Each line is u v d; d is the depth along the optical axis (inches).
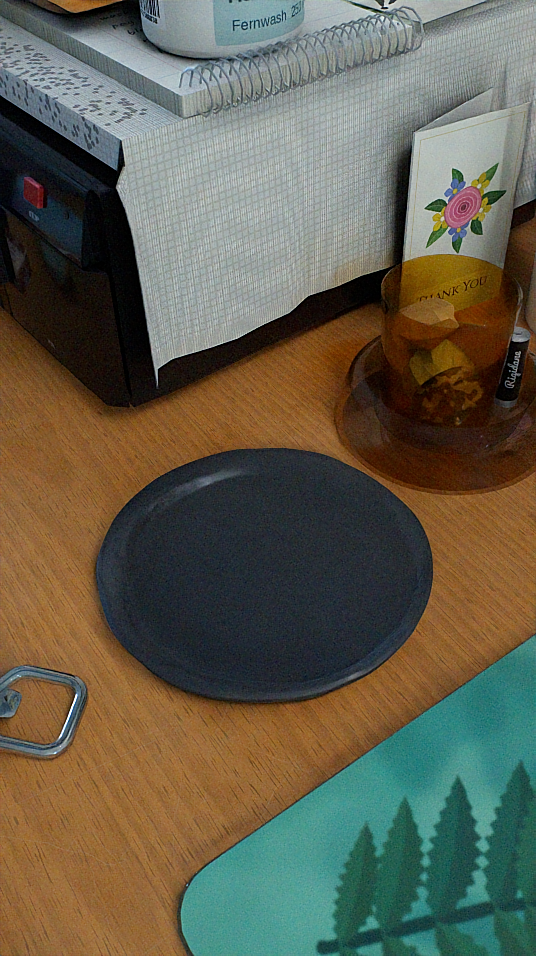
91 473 20.53
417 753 15.10
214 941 13.05
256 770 15.23
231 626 17.03
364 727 15.77
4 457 20.98
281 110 19.09
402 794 14.59
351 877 13.66
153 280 19.29
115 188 17.88
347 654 16.53
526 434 21.17
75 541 19.05
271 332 22.84
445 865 13.76
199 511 19.20
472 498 19.71
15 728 15.90
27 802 14.91
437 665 16.65
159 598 17.54
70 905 13.71
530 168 25.17
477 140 21.59
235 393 22.49
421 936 13.04
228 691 15.80
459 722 15.50
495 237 23.89
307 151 20.15
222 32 18.24
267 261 20.85
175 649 16.68
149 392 21.35
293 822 14.30
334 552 18.30
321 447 21.00
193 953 12.94
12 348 24.06
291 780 15.09
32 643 17.19
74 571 18.46
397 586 17.64
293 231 20.99
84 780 15.17
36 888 13.90
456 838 14.06
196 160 18.39
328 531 18.72
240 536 18.66
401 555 18.20
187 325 20.47
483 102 22.37
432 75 21.29
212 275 20.07
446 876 13.64
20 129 20.08
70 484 20.29
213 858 14.18
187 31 18.34
